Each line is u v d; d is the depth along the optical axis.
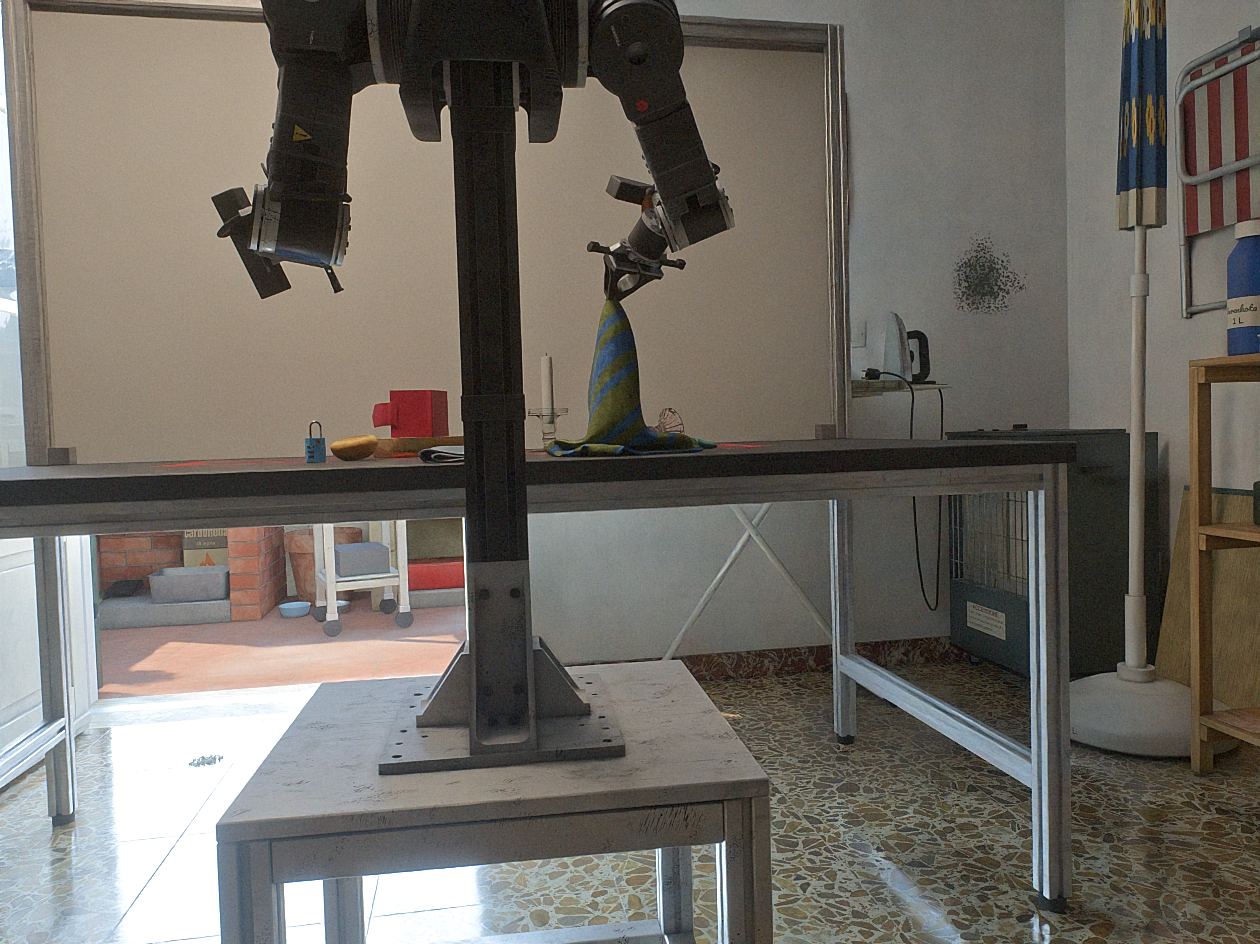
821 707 2.469
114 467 1.522
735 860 0.768
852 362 2.824
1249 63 2.202
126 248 1.885
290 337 1.953
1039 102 2.906
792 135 2.157
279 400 1.953
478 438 0.907
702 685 2.712
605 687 1.052
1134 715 2.075
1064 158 2.928
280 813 0.726
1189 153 2.369
